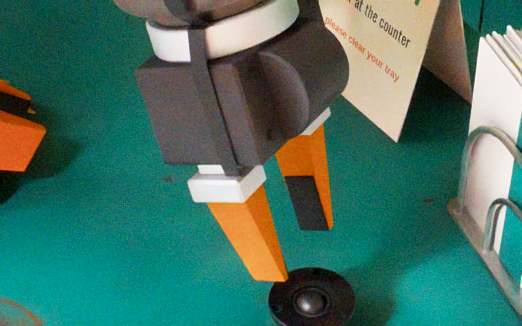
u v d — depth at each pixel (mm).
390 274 708
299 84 579
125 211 732
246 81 571
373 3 794
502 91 673
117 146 775
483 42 683
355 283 701
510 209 692
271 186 757
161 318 670
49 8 882
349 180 766
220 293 688
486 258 717
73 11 881
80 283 685
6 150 440
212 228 726
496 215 711
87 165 760
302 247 720
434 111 823
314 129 646
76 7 885
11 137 439
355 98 819
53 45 849
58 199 735
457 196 738
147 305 677
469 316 687
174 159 602
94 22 872
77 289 681
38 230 714
